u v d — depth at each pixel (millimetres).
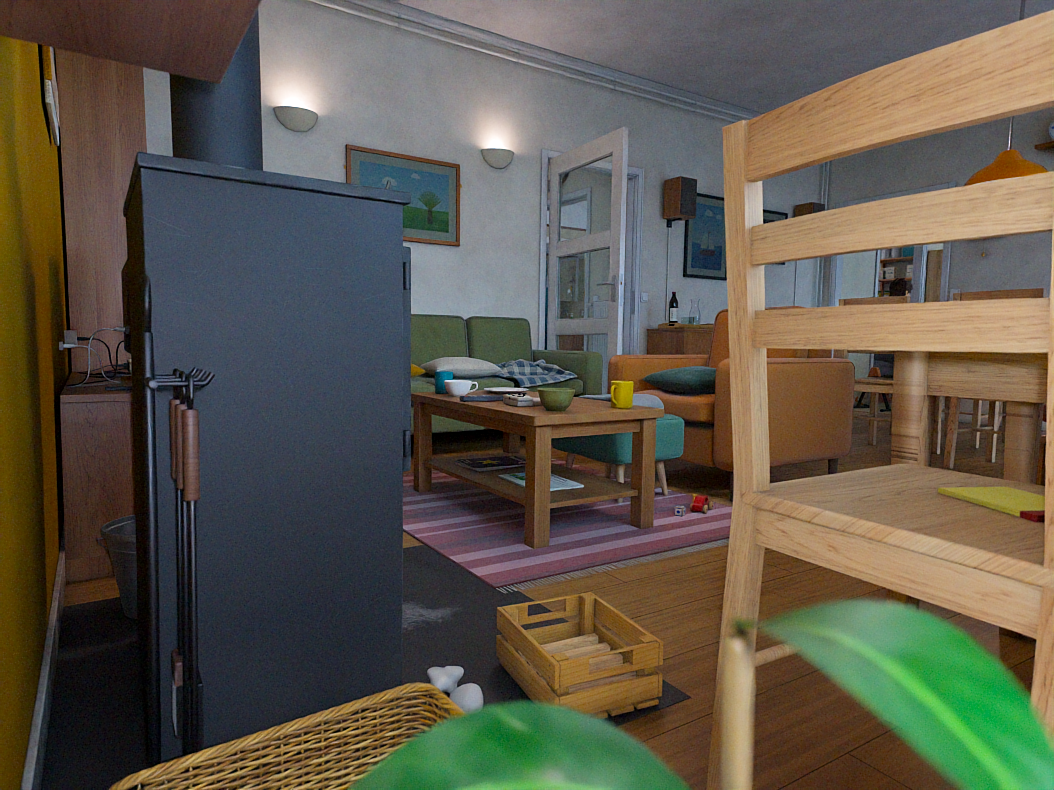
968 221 657
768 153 839
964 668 144
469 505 2643
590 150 4600
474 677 1309
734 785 191
